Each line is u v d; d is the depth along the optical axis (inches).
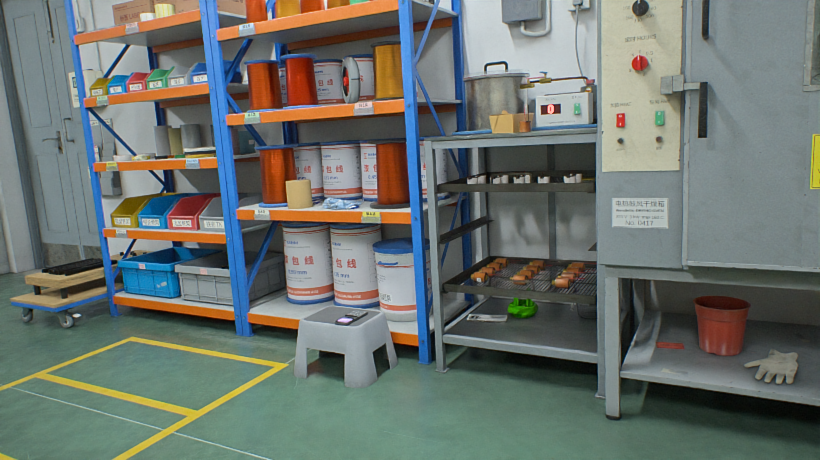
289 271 114.03
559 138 75.21
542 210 100.09
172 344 109.42
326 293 114.32
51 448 74.17
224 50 127.95
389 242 102.59
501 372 88.19
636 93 64.14
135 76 118.73
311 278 112.69
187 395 87.02
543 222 100.36
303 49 117.98
